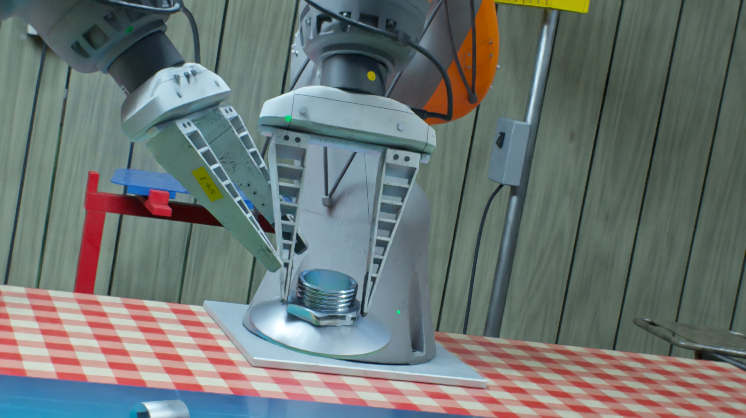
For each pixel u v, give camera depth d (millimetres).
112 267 3130
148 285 3096
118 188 3046
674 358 2189
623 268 3414
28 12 1158
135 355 1654
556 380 1902
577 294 3391
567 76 3294
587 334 3415
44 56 2892
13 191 2984
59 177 3007
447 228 3271
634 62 3336
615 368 2042
